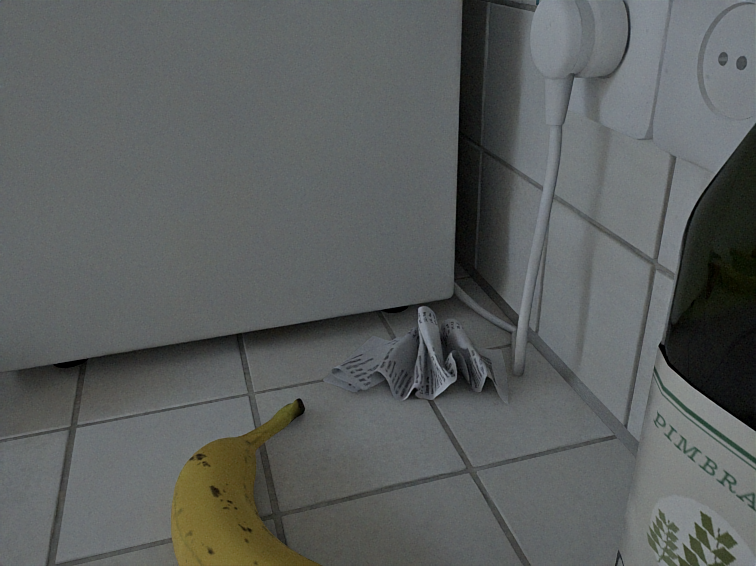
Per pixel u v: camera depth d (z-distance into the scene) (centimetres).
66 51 33.8
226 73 36.4
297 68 37.3
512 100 43.6
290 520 32.1
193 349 45.3
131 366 43.7
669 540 15.5
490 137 47.6
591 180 36.3
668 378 14.7
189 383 42.0
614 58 30.7
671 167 30.3
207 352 45.0
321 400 40.2
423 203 43.2
